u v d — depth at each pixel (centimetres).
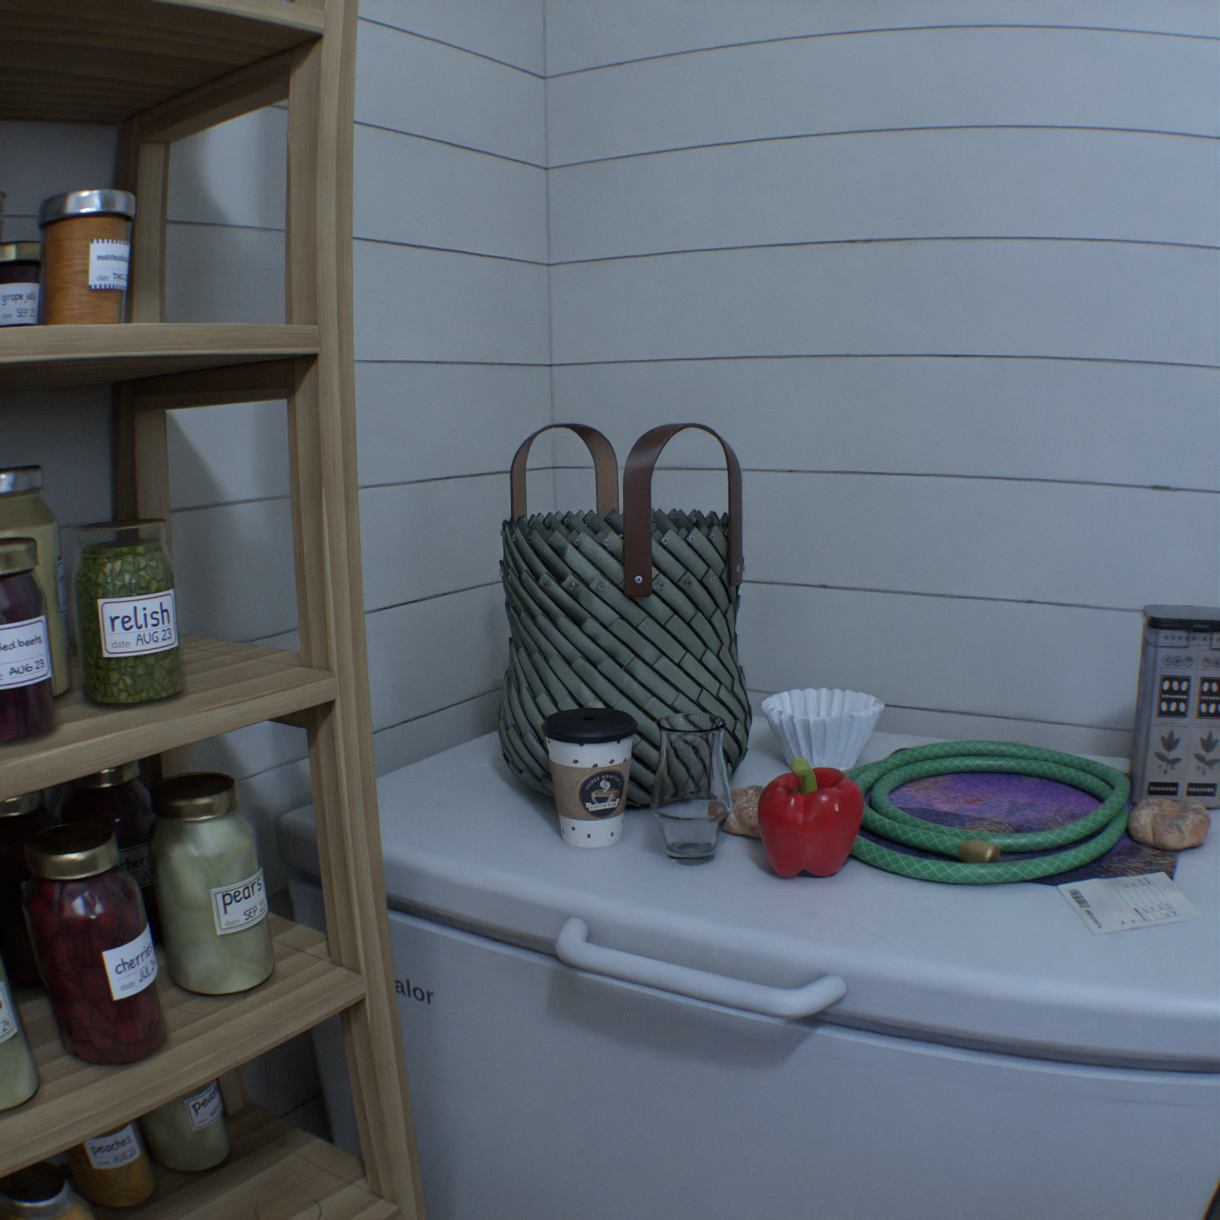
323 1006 84.2
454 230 136.3
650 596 101.9
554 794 108.1
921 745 124.0
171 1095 70.5
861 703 121.9
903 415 130.8
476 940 95.0
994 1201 71.2
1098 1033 65.4
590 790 96.2
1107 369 115.9
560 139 149.5
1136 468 116.0
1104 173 110.8
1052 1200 68.4
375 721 131.8
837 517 137.6
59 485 92.7
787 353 137.5
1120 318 113.8
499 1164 98.9
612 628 102.4
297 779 121.4
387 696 133.3
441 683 141.8
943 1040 73.7
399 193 127.0
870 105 125.0
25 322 78.9
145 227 91.5
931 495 130.5
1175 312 109.7
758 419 141.2
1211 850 85.8
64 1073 68.4
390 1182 92.9
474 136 137.4
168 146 91.9
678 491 149.1
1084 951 71.6
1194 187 104.5
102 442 96.4
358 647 86.0
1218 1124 60.3
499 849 98.0
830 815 86.4
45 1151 59.8
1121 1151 65.0
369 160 122.0
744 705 111.0
